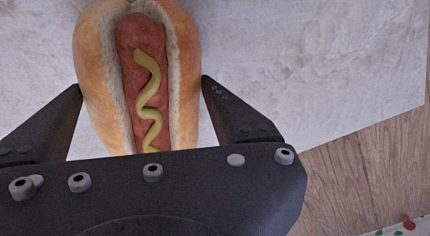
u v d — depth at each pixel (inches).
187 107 6.92
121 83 6.38
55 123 5.26
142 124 6.98
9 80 7.69
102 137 7.30
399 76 9.67
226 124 5.23
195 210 3.36
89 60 5.44
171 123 7.31
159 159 4.09
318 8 7.49
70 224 3.19
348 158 13.04
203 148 4.30
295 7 7.38
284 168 3.99
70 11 6.65
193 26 5.79
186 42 5.68
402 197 16.91
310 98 9.80
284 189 3.74
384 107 10.70
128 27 5.29
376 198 16.49
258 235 3.40
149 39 5.37
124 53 5.55
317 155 12.51
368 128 11.65
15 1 6.34
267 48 8.13
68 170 3.90
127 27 5.30
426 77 10.03
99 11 5.42
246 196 3.54
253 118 5.30
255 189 3.64
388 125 11.70
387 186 15.61
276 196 3.62
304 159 12.59
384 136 12.21
